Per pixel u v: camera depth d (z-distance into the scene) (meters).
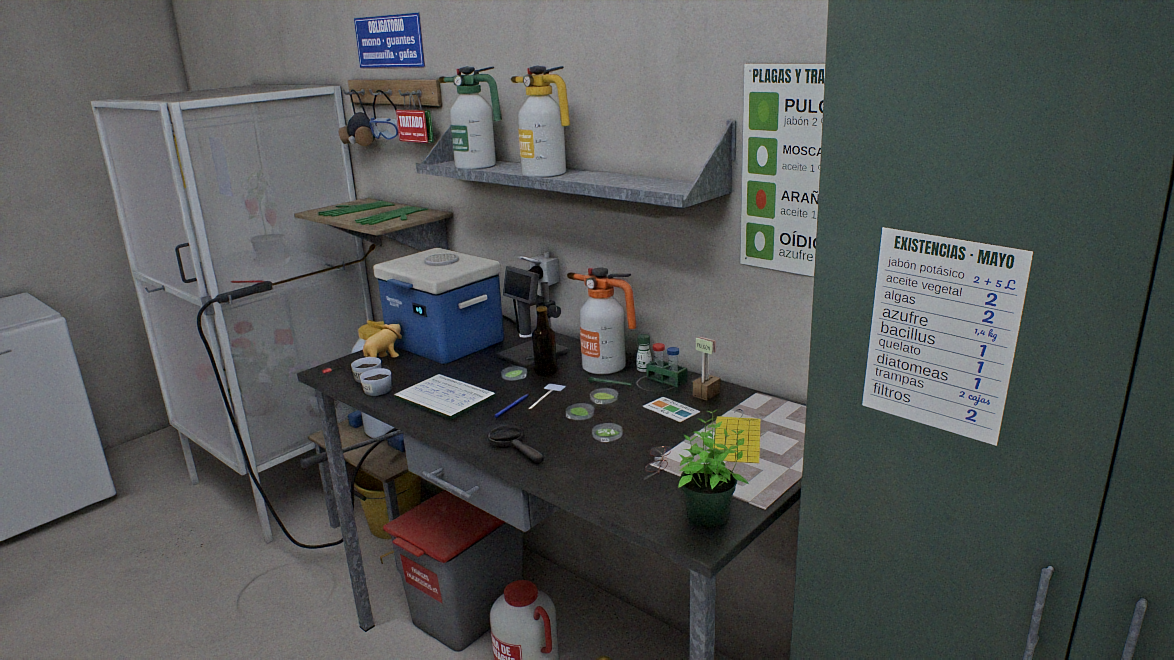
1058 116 0.985
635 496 1.568
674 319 2.116
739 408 1.898
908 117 1.111
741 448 1.716
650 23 1.894
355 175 2.942
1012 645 1.235
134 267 3.053
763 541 2.134
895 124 1.126
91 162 3.455
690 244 2.009
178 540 3.031
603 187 1.881
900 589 1.346
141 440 3.828
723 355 2.042
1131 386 1.019
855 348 1.272
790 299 1.861
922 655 1.354
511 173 2.167
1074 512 1.113
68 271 3.476
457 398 2.000
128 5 3.431
